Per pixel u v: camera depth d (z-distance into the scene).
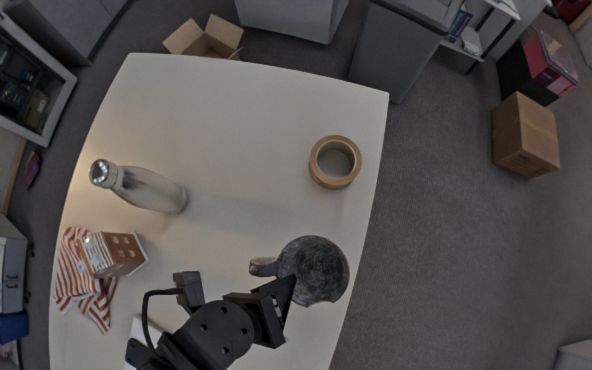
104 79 1.488
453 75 1.447
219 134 0.552
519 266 1.129
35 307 1.052
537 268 1.114
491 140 1.331
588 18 1.375
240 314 0.216
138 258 0.452
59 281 0.446
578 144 1.330
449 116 1.369
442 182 1.270
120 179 0.306
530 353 0.958
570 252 1.117
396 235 1.207
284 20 1.324
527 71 1.110
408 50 0.975
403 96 1.290
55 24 1.014
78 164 0.541
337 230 0.499
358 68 1.278
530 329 1.009
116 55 1.543
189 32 1.289
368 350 1.061
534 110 1.075
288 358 0.433
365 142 0.543
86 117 1.411
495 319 1.057
